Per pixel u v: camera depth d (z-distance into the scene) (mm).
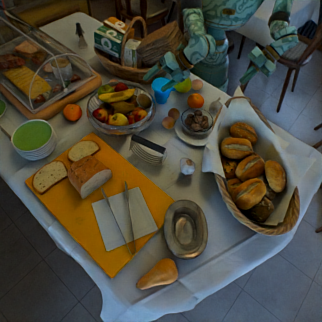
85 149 834
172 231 686
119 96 865
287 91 2298
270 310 1277
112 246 672
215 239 728
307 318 1263
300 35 2813
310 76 2470
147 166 849
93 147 841
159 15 2022
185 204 727
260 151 871
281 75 2432
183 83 1006
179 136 907
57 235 703
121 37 990
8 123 910
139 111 861
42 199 734
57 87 966
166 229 682
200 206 783
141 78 1035
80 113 919
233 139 794
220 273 675
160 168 849
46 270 1308
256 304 1291
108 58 1143
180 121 950
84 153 825
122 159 834
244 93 2228
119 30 1013
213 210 779
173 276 611
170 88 891
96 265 664
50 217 725
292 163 764
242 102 841
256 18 1557
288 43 796
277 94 2261
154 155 876
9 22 1165
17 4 1135
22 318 1172
